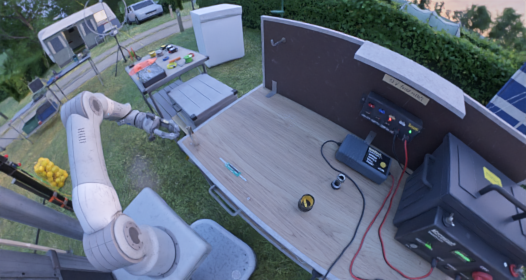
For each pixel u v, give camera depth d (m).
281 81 0.707
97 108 0.279
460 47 1.101
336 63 0.486
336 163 0.529
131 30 6.846
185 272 0.323
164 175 1.323
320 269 0.333
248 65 2.471
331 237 0.384
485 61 0.944
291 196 0.466
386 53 0.345
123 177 1.294
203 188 1.254
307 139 0.596
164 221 0.400
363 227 0.390
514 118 0.764
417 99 0.358
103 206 0.207
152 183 1.269
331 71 0.517
